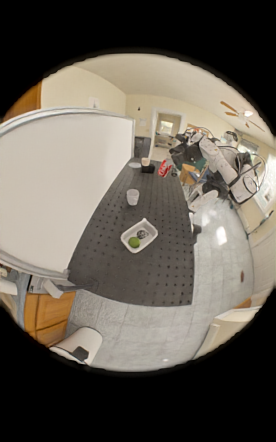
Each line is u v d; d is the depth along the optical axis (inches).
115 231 22.10
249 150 34.30
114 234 21.58
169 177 40.03
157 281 15.13
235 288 23.62
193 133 22.01
